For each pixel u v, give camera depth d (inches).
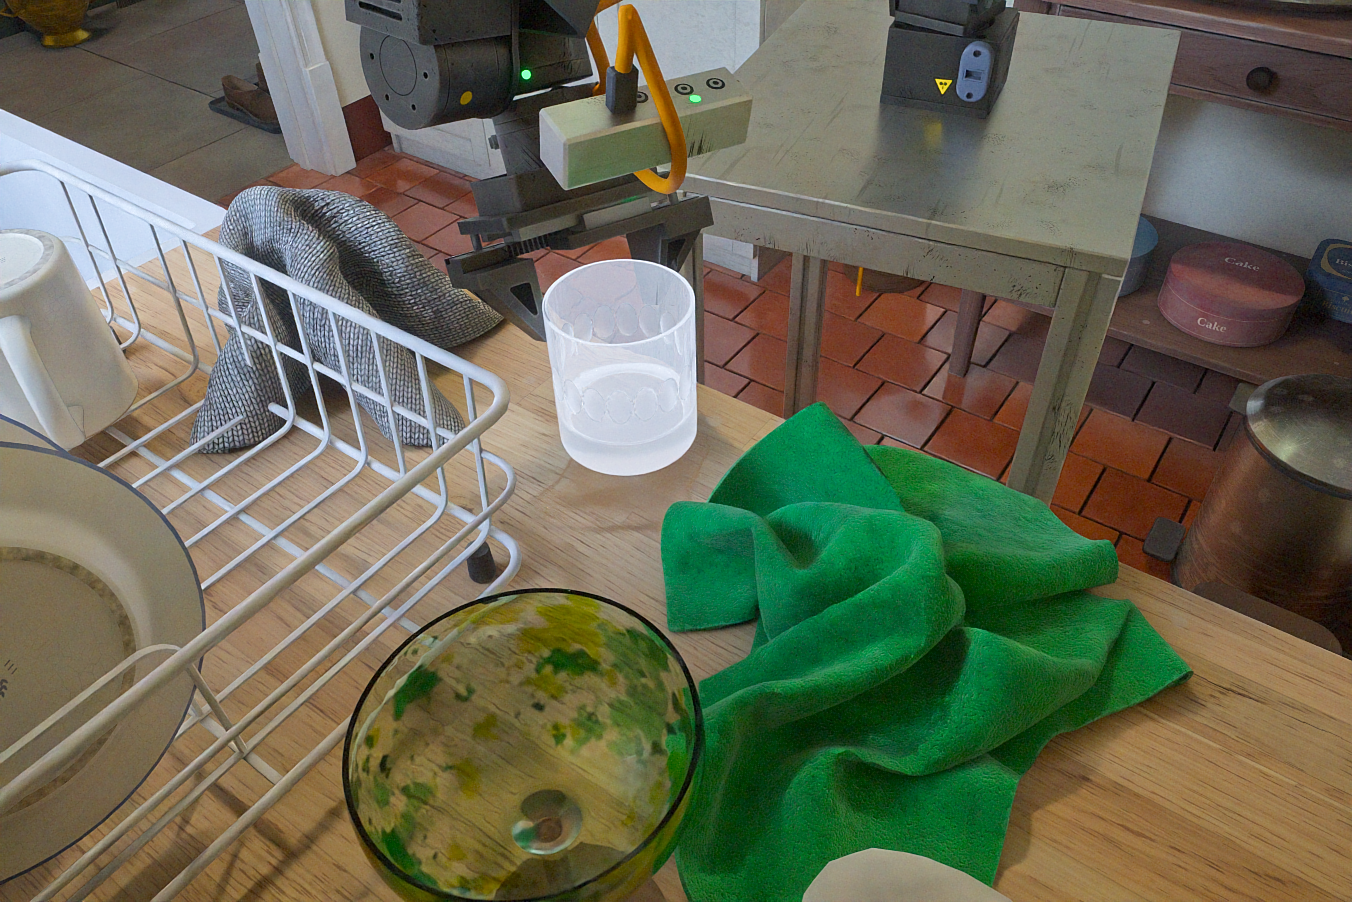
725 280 92.16
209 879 15.56
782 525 19.93
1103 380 80.29
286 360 22.81
